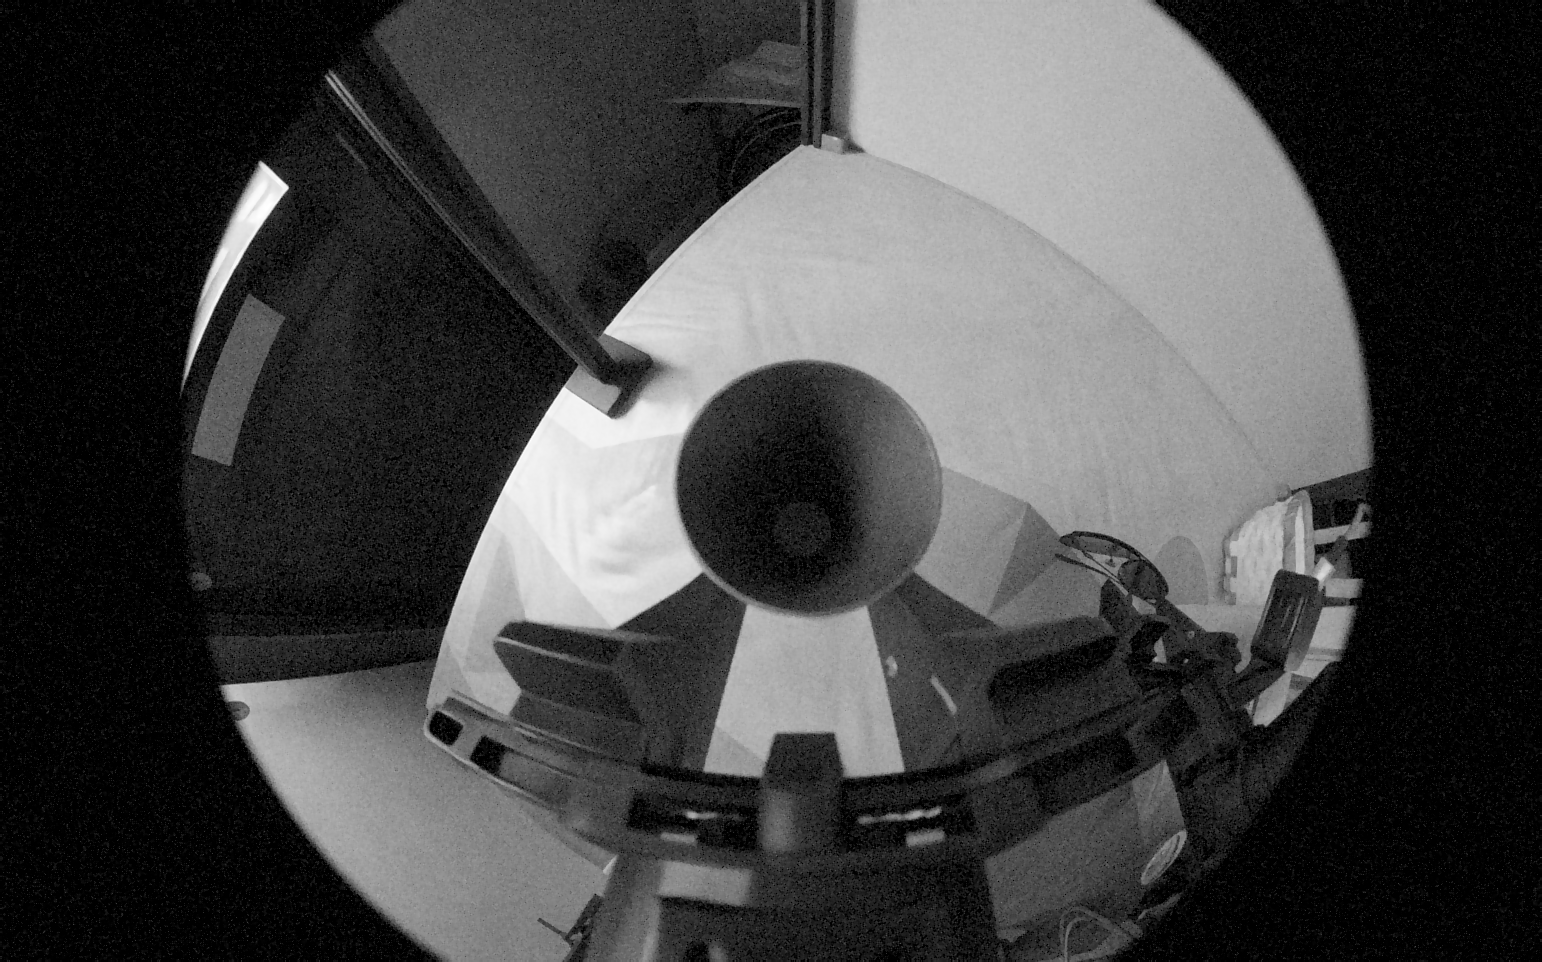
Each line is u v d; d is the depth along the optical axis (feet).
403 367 1.616
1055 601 0.773
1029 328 0.972
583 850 0.618
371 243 0.948
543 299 0.605
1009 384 0.927
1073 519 0.823
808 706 0.757
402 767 1.003
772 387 0.333
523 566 0.863
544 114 1.452
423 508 2.199
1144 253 0.770
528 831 1.394
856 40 0.692
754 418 0.350
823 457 0.405
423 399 1.901
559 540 0.877
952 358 0.951
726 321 1.005
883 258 1.047
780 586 0.302
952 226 1.090
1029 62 0.468
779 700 0.764
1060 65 0.410
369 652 1.631
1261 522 0.512
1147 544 0.777
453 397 2.195
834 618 0.808
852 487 0.402
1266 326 0.450
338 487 1.293
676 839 0.649
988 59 0.542
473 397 2.410
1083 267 1.050
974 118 0.800
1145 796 0.501
